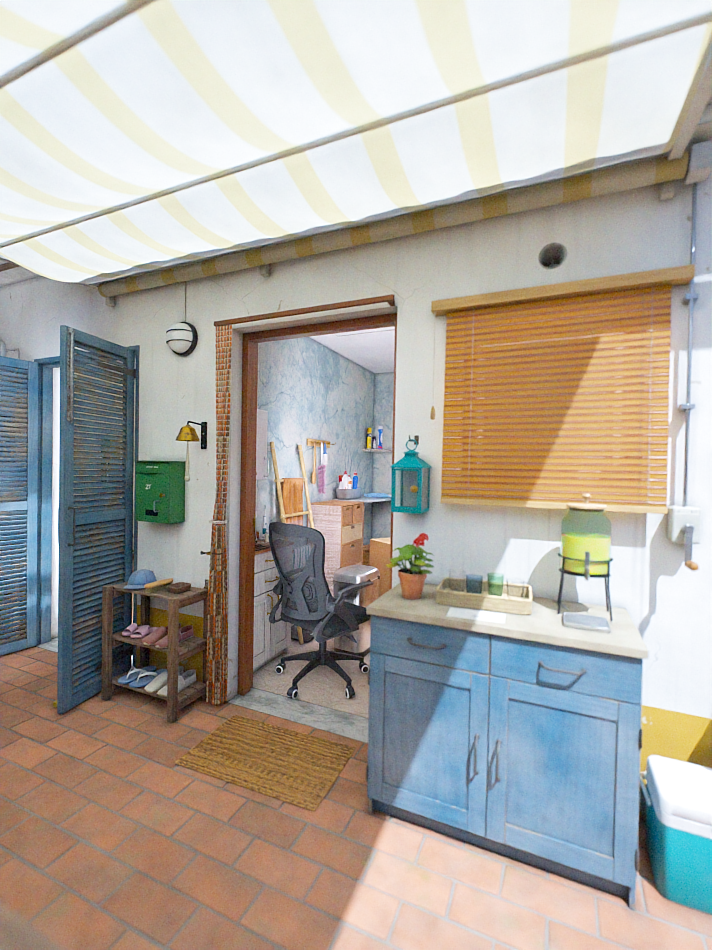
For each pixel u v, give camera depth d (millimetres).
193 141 1369
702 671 1651
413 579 1786
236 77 1146
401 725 1678
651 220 1705
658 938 1300
